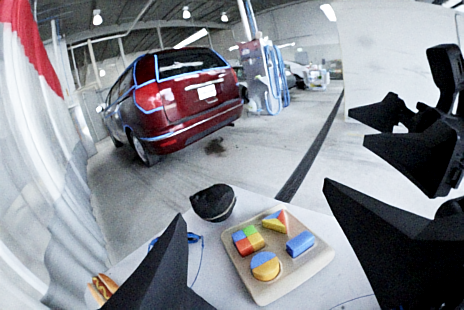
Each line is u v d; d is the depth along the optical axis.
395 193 0.981
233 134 3.178
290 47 10.138
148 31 9.249
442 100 0.072
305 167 1.738
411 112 0.116
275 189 1.547
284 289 0.209
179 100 1.962
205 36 13.686
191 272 0.286
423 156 0.076
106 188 2.281
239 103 2.770
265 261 0.245
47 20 2.660
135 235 1.320
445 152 0.051
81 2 3.089
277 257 0.268
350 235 0.062
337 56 8.314
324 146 2.031
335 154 1.799
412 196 0.854
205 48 2.367
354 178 1.346
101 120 6.898
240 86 5.604
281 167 1.853
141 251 0.348
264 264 0.240
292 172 1.719
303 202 1.302
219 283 0.256
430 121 0.088
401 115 0.137
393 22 1.176
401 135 0.085
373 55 1.718
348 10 1.590
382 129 0.164
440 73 0.062
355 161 1.565
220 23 11.406
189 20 9.397
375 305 0.122
